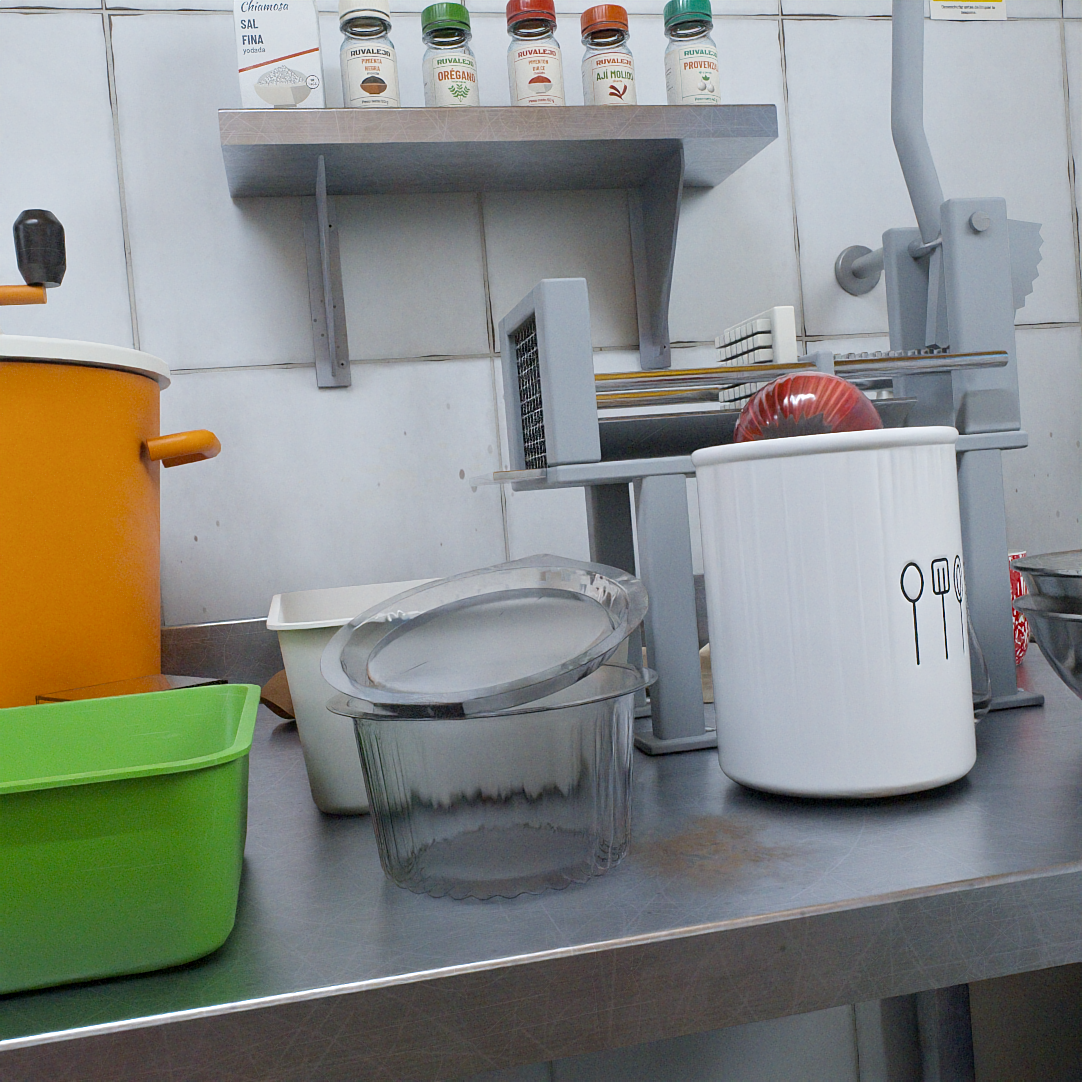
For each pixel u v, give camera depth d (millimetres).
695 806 589
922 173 824
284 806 661
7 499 670
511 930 437
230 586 1069
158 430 812
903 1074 1222
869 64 1196
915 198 832
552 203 1128
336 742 612
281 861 552
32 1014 395
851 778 556
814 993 436
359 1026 400
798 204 1182
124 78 1042
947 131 1216
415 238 1100
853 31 1192
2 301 785
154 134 1049
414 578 1105
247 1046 392
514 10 1005
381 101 971
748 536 574
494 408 1120
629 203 1138
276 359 1075
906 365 756
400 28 1094
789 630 563
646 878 484
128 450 750
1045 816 524
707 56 1032
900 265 868
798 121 1181
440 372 1107
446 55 1002
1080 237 1252
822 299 1189
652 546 719
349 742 613
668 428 750
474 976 409
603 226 1139
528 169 1050
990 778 596
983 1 1221
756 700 579
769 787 578
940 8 1211
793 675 564
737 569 582
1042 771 601
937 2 1210
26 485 677
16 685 679
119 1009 393
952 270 792
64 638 701
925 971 446
